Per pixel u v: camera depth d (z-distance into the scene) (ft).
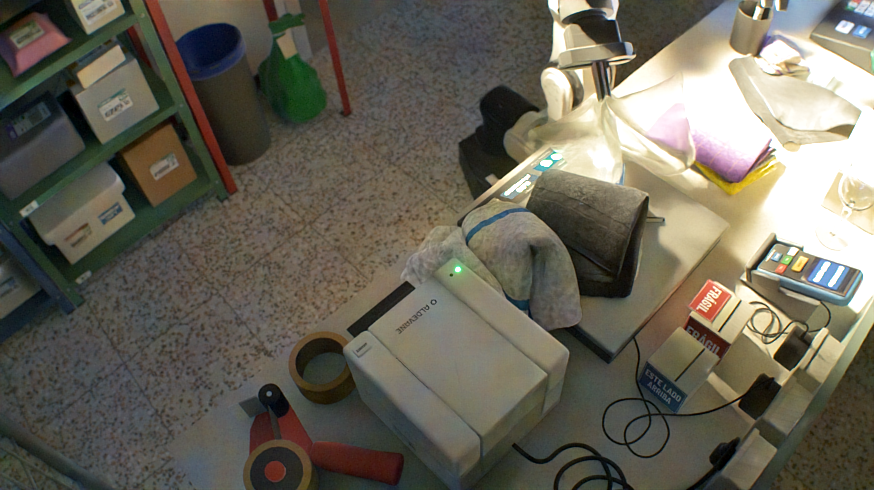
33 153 5.950
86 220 6.954
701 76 4.286
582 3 3.211
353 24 10.020
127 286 7.352
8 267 6.460
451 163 8.020
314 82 8.278
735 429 2.818
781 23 4.614
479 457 2.557
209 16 8.020
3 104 5.284
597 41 3.264
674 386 2.769
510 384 2.519
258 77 9.139
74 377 6.663
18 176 5.959
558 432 2.920
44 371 6.735
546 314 3.066
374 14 10.135
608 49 3.251
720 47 4.468
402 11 10.113
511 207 3.341
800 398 2.560
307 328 6.809
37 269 6.521
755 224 3.501
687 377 2.770
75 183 6.992
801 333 2.735
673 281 3.119
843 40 4.239
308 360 3.247
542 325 3.102
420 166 8.037
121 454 6.086
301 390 3.061
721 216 3.558
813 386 2.641
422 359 2.621
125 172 7.954
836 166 3.701
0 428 2.039
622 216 3.092
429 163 8.054
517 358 2.583
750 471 2.406
